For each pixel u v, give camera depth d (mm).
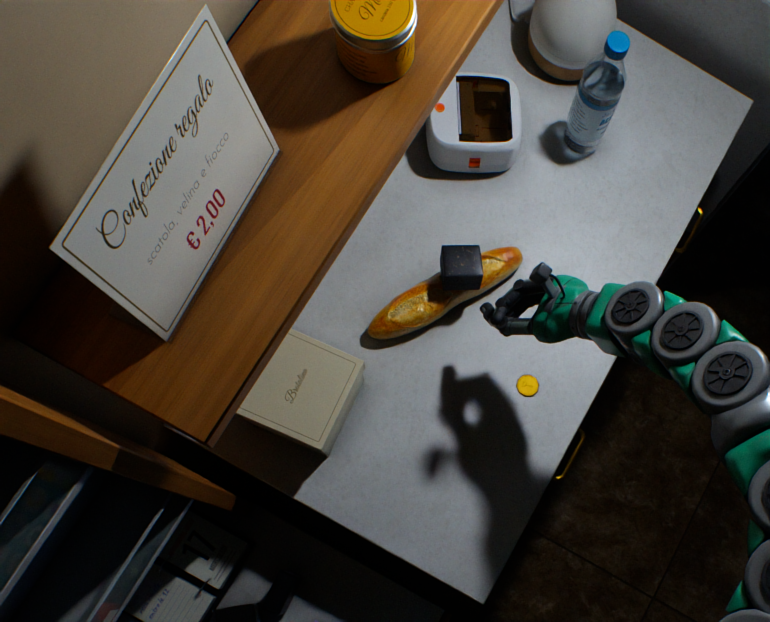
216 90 509
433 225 1046
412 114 633
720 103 1140
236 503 968
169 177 500
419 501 982
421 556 971
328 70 629
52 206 536
